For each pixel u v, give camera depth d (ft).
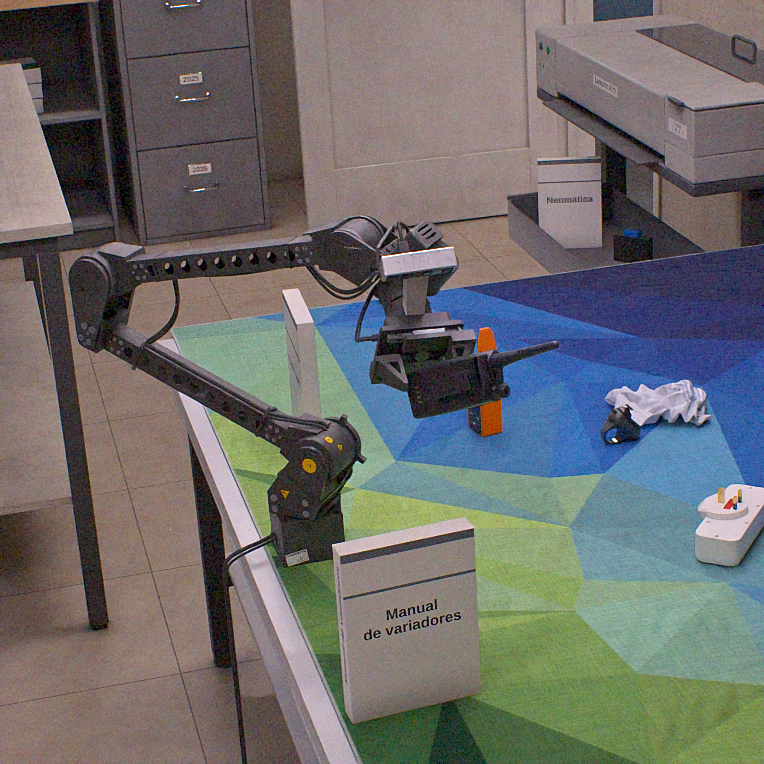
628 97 13.363
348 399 9.595
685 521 8.031
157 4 19.293
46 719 11.106
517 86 20.002
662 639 7.089
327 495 7.844
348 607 6.464
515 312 10.710
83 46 20.794
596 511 8.177
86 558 11.896
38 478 12.140
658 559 7.712
